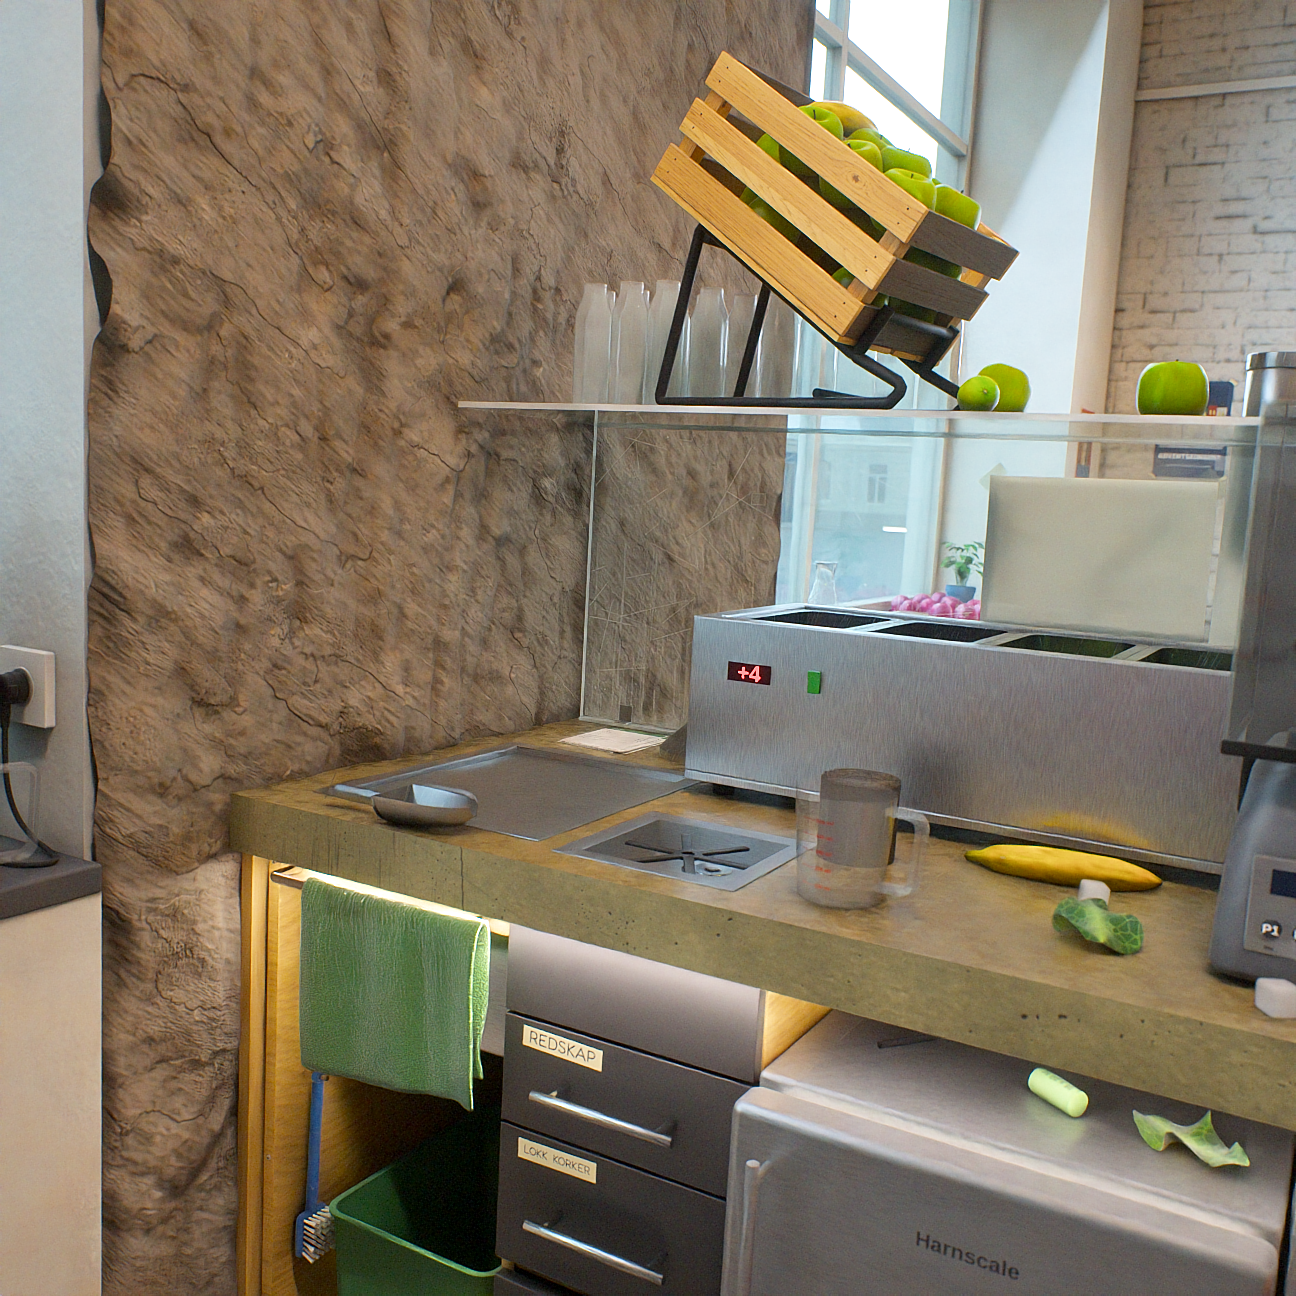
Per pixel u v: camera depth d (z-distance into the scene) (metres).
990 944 1.166
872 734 1.543
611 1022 1.327
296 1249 1.657
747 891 1.281
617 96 2.070
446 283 1.767
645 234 2.199
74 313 1.353
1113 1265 1.023
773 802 1.658
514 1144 1.405
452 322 1.802
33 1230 1.385
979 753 1.480
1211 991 1.081
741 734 1.631
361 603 1.719
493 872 1.360
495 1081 2.043
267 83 1.476
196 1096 1.556
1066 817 1.437
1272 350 5.472
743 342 2.557
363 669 1.732
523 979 1.380
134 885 1.439
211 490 1.472
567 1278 1.384
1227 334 5.557
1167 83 5.591
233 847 1.556
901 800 1.532
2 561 1.450
